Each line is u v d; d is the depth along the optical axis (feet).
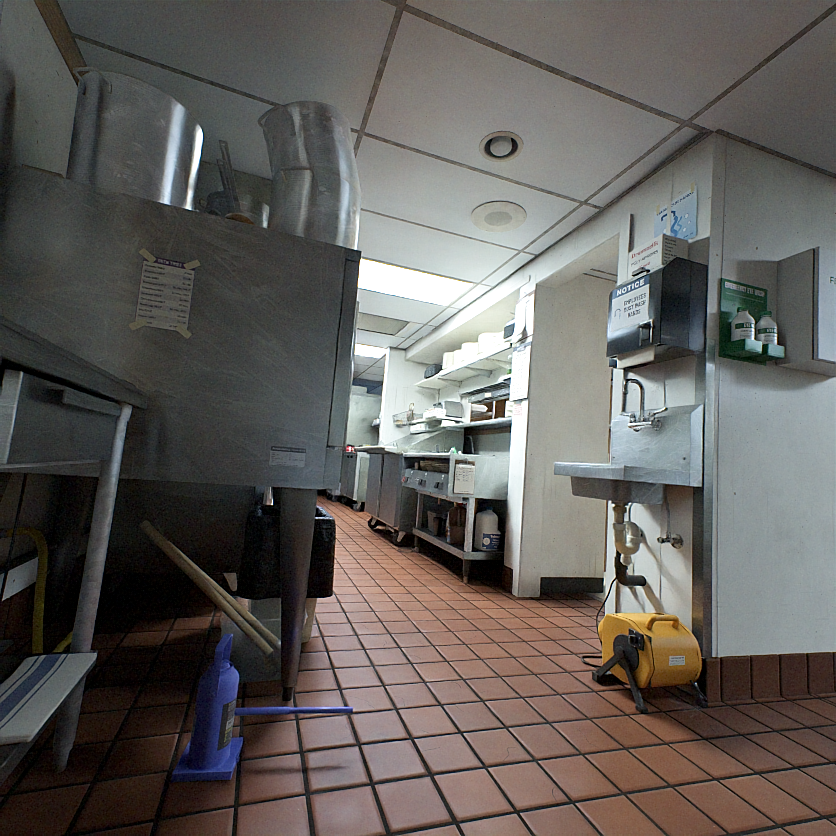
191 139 5.160
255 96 6.341
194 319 4.645
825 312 6.057
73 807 3.248
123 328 4.437
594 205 8.149
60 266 4.311
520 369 10.205
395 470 14.112
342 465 26.524
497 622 7.722
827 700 6.001
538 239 9.439
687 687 5.757
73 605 7.043
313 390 4.982
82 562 8.103
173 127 4.932
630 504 6.701
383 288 12.789
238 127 6.948
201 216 4.737
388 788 3.620
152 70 6.093
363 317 15.558
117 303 4.436
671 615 5.541
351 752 4.012
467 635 6.999
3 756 2.497
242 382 4.750
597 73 5.554
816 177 6.964
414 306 13.936
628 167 7.122
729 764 4.374
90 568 3.672
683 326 5.937
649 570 6.482
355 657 5.900
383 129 6.731
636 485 5.693
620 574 6.398
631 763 4.225
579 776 3.970
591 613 8.732
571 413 10.491
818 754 4.728
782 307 6.423
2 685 3.136
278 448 4.819
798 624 6.203
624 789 3.868
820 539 6.462
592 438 10.633
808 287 6.154
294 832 3.146
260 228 4.920
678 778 4.086
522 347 10.187
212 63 5.882
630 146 6.694
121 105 4.657
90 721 4.206
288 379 4.903
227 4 5.110
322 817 3.288
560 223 8.799
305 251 5.060
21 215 4.246
